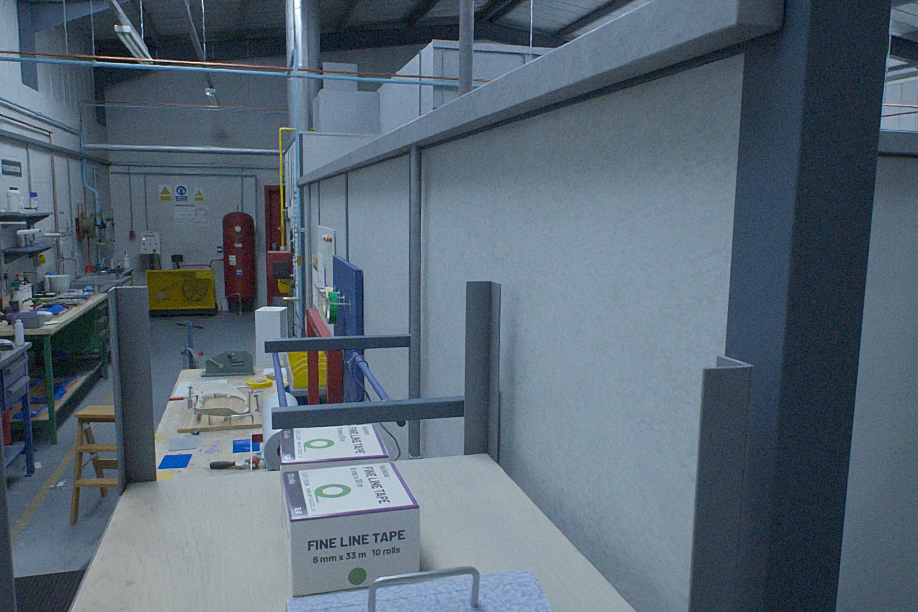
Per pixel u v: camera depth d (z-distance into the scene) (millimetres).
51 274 7806
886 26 446
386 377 1873
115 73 11561
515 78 806
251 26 11723
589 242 726
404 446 1669
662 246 597
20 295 6394
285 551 695
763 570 483
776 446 469
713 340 534
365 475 700
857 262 465
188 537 721
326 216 3251
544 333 845
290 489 664
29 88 7631
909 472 1565
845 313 468
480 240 1072
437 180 1308
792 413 468
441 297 1303
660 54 528
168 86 12014
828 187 451
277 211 12790
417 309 1415
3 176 6750
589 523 743
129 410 849
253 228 12231
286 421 937
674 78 574
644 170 621
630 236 647
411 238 1399
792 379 464
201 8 10294
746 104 487
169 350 9193
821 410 474
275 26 11917
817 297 460
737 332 503
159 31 11290
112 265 9912
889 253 1469
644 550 638
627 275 654
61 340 7041
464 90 1208
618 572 686
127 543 707
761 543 484
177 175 12130
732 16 444
